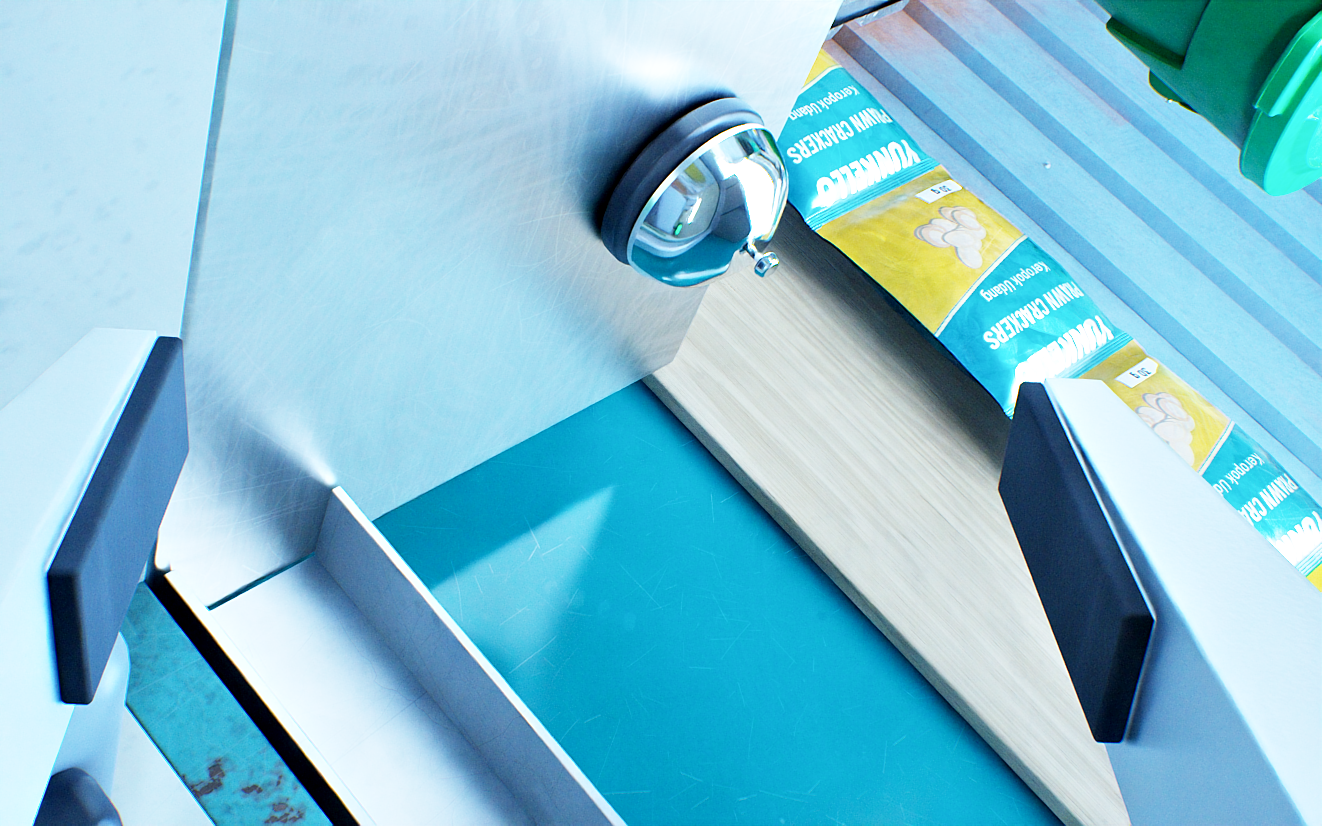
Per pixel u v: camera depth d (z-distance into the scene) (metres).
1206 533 0.118
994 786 0.863
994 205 2.770
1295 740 0.097
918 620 0.897
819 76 1.078
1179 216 2.855
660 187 0.694
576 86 0.628
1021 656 0.902
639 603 0.868
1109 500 0.123
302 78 0.514
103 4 0.437
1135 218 2.857
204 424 0.620
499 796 0.717
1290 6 1.693
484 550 0.861
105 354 0.131
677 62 0.667
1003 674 0.891
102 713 0.232
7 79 0.433
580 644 0.843
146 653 0.656
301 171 0.548
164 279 0.539
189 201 0.519
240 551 0.713
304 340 0.625
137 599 0.669
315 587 0.753
